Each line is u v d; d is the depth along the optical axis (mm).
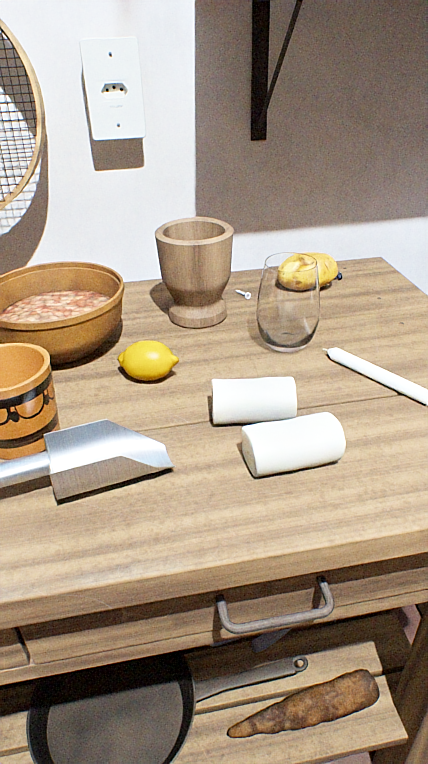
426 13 772
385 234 955
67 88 742
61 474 452
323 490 493
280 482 503
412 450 534
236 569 438
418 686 766
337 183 887
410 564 538
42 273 739
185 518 470
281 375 649
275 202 886
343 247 954
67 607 425
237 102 791
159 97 769
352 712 824
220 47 748
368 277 878
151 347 619
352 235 944
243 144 826
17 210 818
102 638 511
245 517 469
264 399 549
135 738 826
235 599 516
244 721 824
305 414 586
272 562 442
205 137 810
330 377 643
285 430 499
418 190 920
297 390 623
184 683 877
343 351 661
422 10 769
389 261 987
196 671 914
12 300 722
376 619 983
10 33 637
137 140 795
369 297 817
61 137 774
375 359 673
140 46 730
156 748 814
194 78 764
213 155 827
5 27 634
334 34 765
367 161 876
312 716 814
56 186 810
